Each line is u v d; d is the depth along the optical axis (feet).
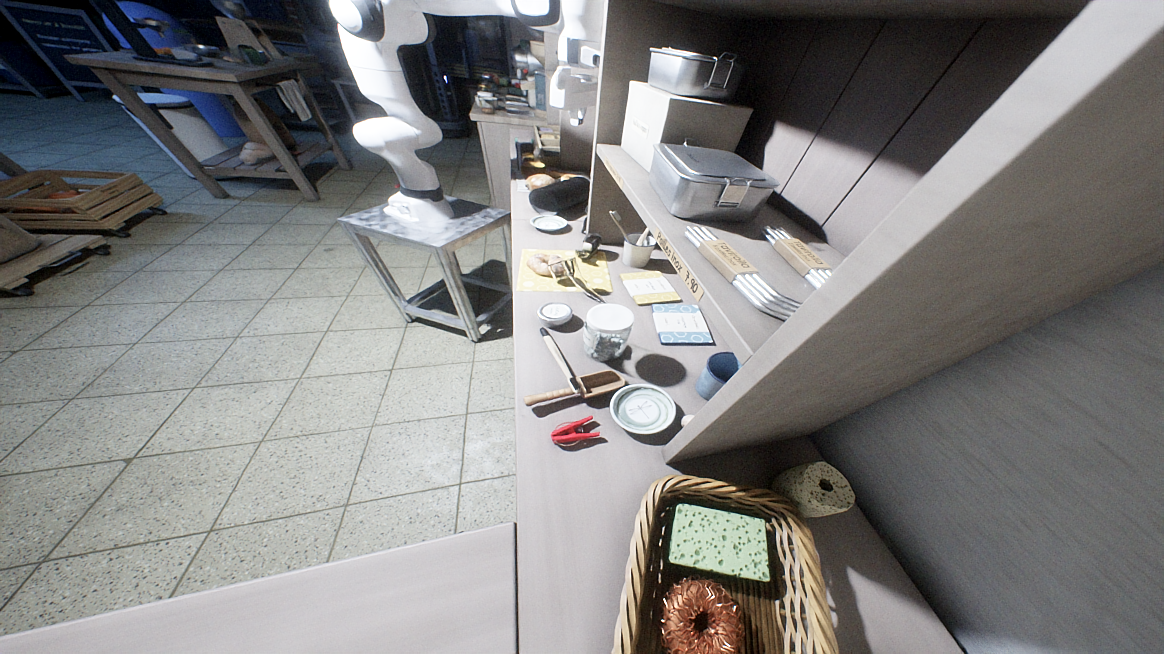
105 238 5.763
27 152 7.663
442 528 3.221
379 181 9.147
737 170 1.373
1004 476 1.027
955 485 1.155
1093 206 0.446
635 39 1.797
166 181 7.538
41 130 8.638
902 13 0.994
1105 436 0.834
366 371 4.451
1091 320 0.838
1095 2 0.283
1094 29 0.285
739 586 1.145
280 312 5.032
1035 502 0.967
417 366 4.628
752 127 1.815
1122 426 0.808
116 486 3.115
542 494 1.300
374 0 2.240
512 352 5.069
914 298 0.568
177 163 7.544
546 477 1.351
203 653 0.881
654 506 1.180
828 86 1.352
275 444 3.592
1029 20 0.814
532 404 1.530
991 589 1.085
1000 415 1.023
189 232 6.222
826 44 1.343
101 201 5.489
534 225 2.914
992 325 0.802
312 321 4.985
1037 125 0.321
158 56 5.704
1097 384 0.838
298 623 0.947
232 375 4.136
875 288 0.505
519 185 3.751
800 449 1.620
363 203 8.047
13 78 10.136
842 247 1.360
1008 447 1.012
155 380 3.949
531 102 7.041
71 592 2.567
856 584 1.215
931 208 0.411
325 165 9.466
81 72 10.285
